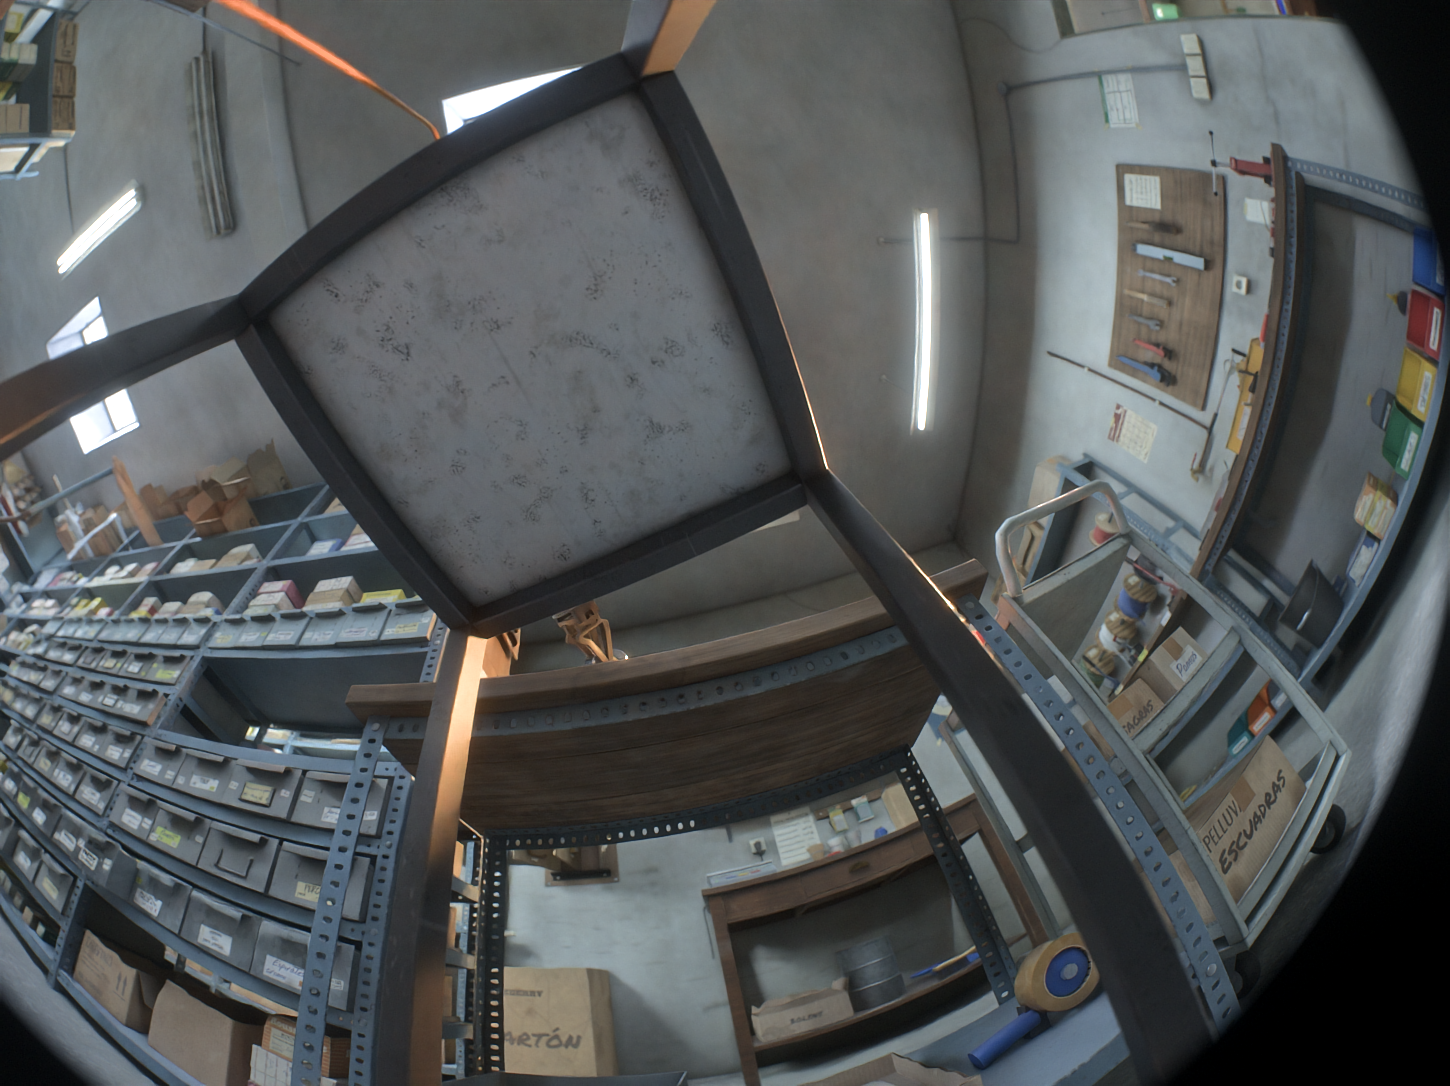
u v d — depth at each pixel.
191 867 0.411
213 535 1.777
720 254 0.373
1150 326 1.224
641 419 0.460
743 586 3.218
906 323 2.494
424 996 0.154
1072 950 0.149
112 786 0.502
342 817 0.406
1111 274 1.412
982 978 0.696
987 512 2.834
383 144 1.842
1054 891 0.882
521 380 0.432
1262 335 0.469
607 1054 0.755
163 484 2.446
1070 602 0.618
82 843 0.281
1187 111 0.602
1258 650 0.231
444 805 0.314
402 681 1.114
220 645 1.048
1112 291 1.436
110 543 1.813
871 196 2.161
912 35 1.715
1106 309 1.508
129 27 0.995
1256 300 0.608
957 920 1.019
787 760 0.715
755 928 1.322
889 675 0.631
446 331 0.405
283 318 0.377
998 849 0.982
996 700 0.201
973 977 0.723
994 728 0.189
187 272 1.906
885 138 2.014
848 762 0.765
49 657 0.875
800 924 1.286
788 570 3.201
